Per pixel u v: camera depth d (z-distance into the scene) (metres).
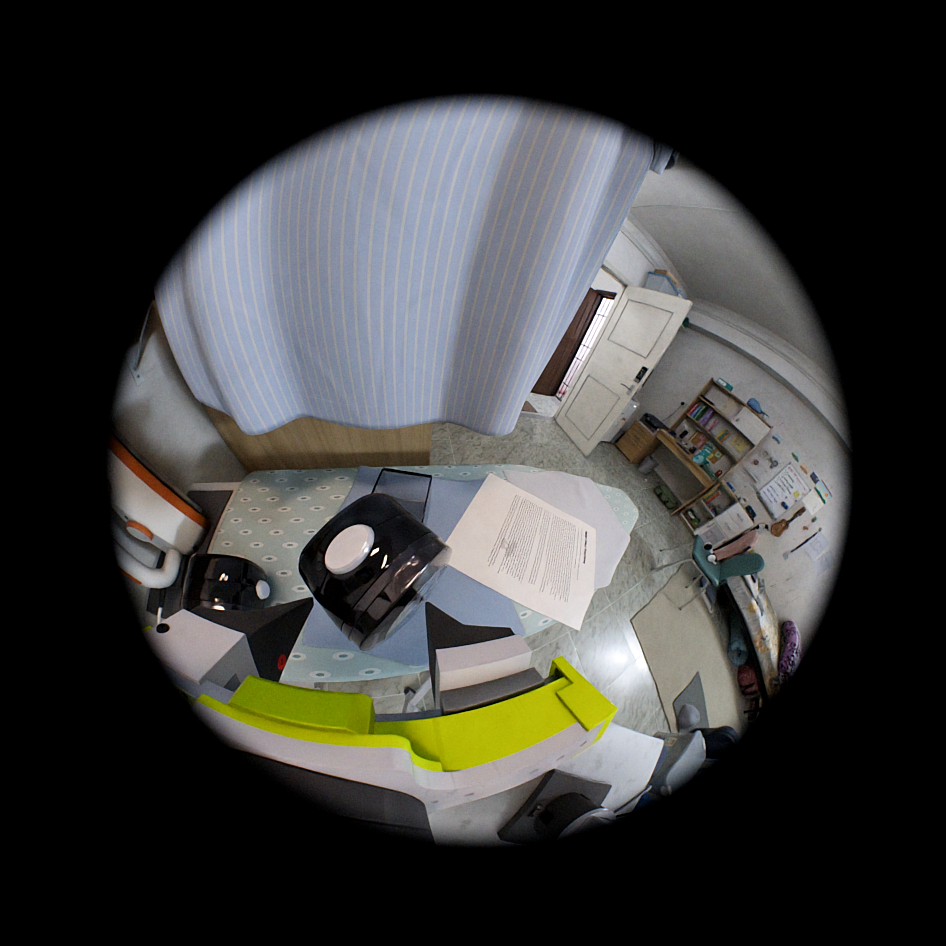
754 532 0.998
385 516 0.108
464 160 0.050
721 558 1.208
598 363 1.989
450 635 0.069
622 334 1.621
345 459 0.466
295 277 0.083
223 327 0.067
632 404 2.278
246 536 0.181
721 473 1.574
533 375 0.192
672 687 0.623
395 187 0.055
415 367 0.178
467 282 0.134
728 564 0.866
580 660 0.791
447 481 0.364
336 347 0.132
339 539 0.085
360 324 0.124
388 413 0.200
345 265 0.087
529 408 2.883
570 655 0.808
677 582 1.280
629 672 0.738
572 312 0.176
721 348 1.391
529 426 2.465
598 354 1.967
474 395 0.213
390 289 0.112
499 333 0.159
